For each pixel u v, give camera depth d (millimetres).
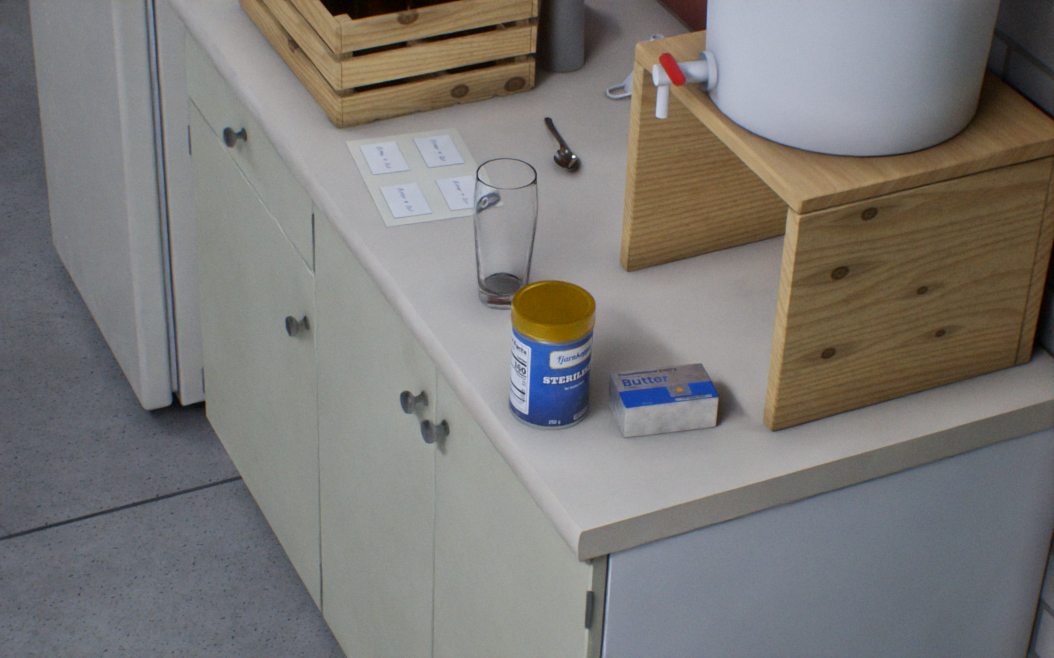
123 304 3696
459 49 2819
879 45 2156
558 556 2305
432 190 2694
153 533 3551
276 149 2824
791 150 2242
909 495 2382
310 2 2787
